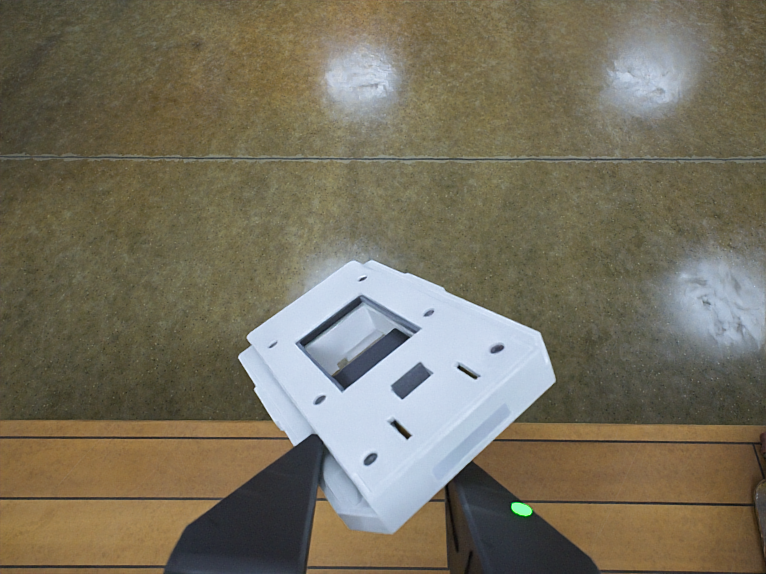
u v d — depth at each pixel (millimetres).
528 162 1676
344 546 347
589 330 1390
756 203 1591
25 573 340
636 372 1333
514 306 1426
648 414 1281
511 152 1697
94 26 2016
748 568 340
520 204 1594
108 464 373
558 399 1300
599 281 1463
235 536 106
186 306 1431
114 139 1732
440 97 1822
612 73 1875
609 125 1752
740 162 1670
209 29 2006
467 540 122
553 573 107
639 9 2051
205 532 106
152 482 367
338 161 1682
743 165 1664
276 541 106
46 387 1322
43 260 1505
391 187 1629
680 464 371
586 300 1434
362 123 1763
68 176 1656
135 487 365
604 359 1351
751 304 1426
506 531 120
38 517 356
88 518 356
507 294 1444
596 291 1447
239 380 1328
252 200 1607
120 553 345
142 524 354
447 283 1462
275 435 382
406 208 1589
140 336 1389
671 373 1332
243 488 124
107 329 1399
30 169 1670
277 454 375
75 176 1656
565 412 1284
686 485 364
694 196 1605
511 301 1433
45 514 357
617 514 355
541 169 1661
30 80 1870
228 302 1436
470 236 1538
